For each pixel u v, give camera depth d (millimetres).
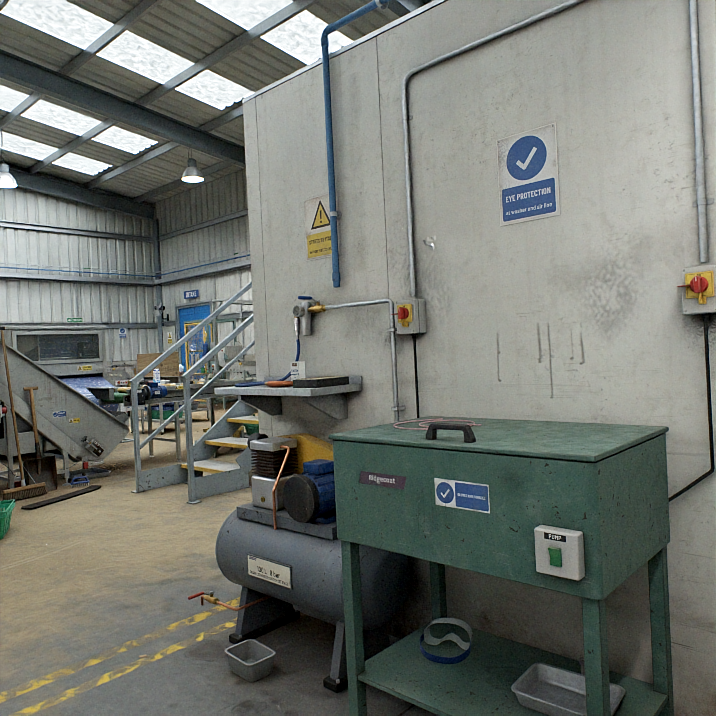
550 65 1925
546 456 1387
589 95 1847
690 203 1674
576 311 1899
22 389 5839
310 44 9457
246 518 2549
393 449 1693
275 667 2339
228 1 8494
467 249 2153
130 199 16911
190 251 16178
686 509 1710
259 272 2933
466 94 2132
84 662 2451
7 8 8796
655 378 1752
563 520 1369
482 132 2096
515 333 2042
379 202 2415
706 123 1640
